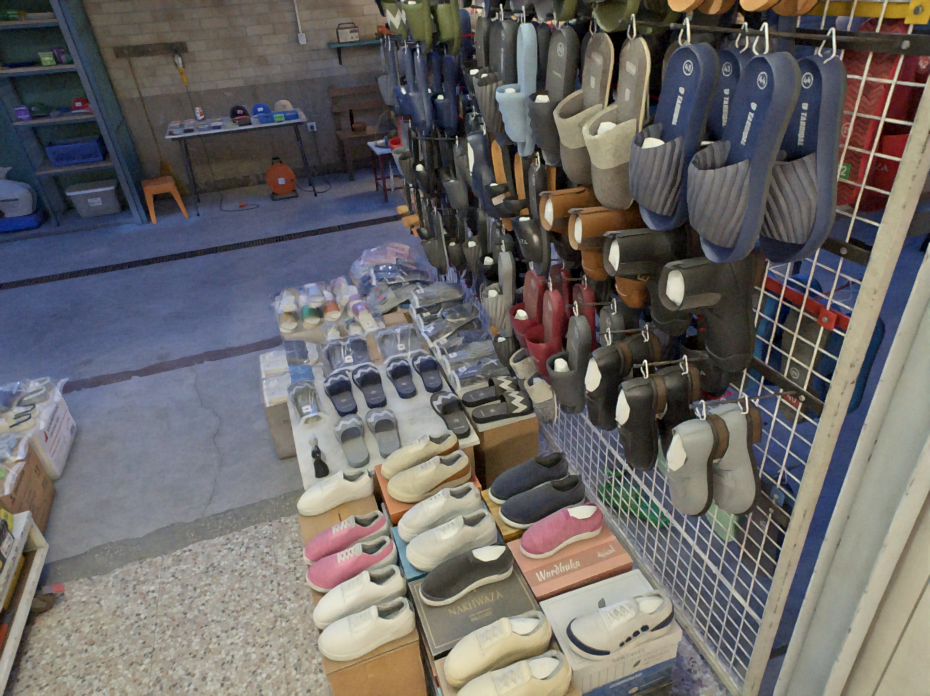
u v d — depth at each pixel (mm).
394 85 2551
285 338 3144
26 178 5813
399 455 1959
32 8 5264
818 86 864
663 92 977
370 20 6134
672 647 1527
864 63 968
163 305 4205
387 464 1950
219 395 3246
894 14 889
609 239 1186
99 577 2302
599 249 1321
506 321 1903
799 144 917
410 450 1962
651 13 1134
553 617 1544
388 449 2143
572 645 1445
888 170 1032
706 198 884
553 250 4557
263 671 1945
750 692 1588
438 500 1762
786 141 936
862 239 4335
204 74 5894
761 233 967
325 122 6443
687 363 1368
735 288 1068
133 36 5587
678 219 1034
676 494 1225
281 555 2322
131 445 2944
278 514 2492
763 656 1506
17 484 2391
